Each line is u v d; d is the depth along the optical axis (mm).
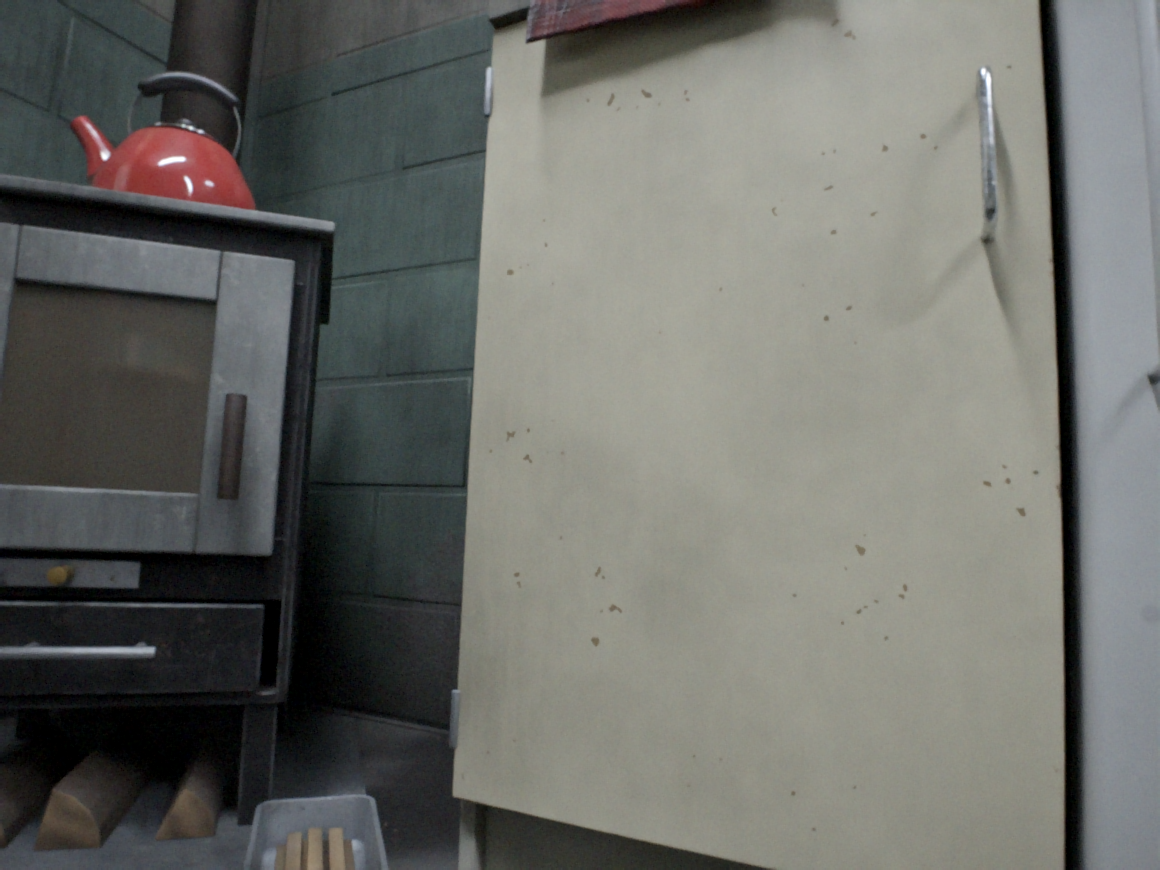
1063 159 533
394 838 816
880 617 532
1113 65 511
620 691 611
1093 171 510
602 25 661
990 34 542
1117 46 511
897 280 552
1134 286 492
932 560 522
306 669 1398
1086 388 500
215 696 814
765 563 572
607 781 607
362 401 1409
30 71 1215
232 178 924
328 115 1539
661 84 656
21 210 790
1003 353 516
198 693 810
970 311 528
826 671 544
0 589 755
